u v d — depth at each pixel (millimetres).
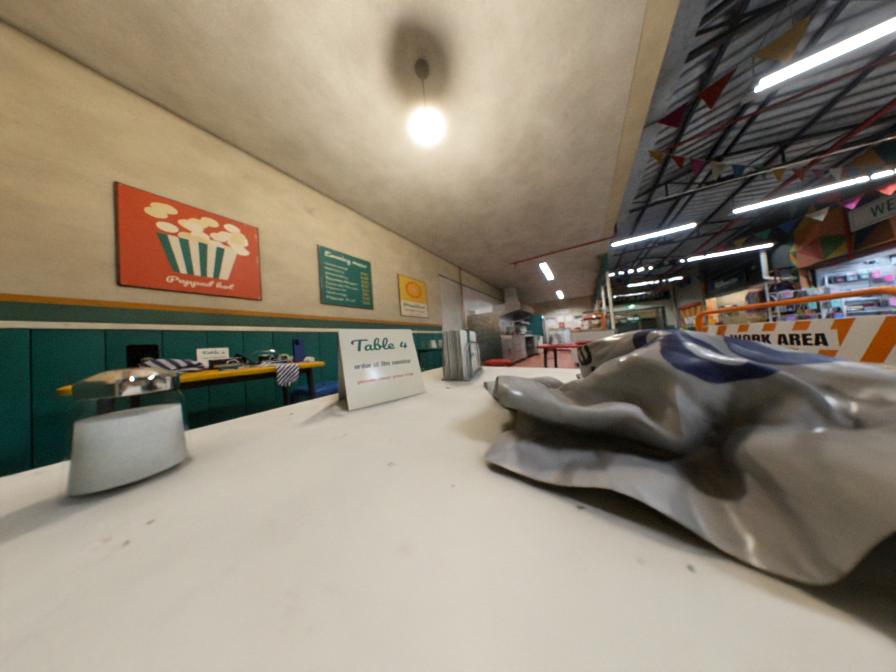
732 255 5844
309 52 944
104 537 78
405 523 78
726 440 89
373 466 115
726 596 52
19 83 834
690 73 2127
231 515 86
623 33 932
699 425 95
